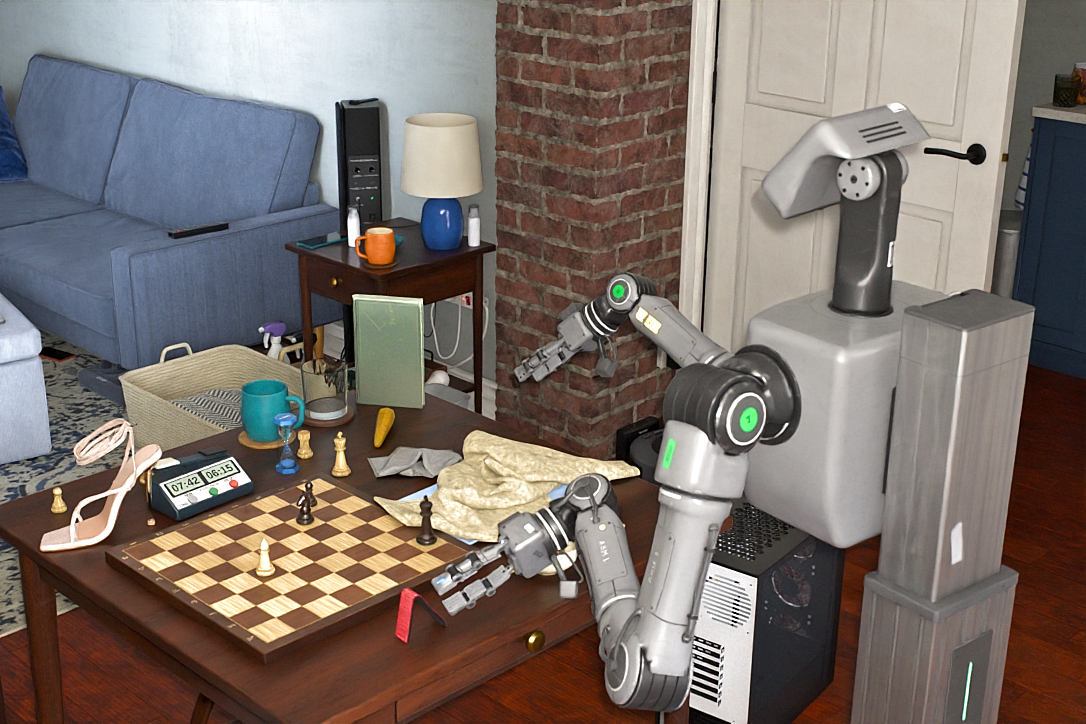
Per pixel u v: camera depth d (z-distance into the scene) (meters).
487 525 2.298
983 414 1.729
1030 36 5.445
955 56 3.714
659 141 4.182
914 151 3.858
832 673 3.265
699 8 4.124
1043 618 3.562
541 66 4.072
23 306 4.957
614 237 4.148
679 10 4.098
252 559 2.177
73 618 3.511
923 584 1.788
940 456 1.725
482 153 4.438
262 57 5.099
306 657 1.967
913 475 1.764
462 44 4.382
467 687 2.090
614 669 1.795
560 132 4.082
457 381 4.619
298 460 2.554
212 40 5.285
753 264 4.352
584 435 4.318
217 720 3.128
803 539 2.971
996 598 1.839
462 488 2.338
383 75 4.671
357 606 2.054
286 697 1.879
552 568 2.154
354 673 1.932
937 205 3.847
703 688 3.008
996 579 1.836
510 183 4.271
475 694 3.231
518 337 4.410
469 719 3.142
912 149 3.861
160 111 5.303
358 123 4.587
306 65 4.936
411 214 4.743
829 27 3.969
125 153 5.393
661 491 1.774
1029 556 3.857
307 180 4.919
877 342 1.750
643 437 4.346
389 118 4.702
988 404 1.730
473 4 4.308
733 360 1.797
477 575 2.181
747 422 1.735
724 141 4.313
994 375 1.720
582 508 2.023
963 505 1.759
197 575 2.130
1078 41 5.323
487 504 2.345
